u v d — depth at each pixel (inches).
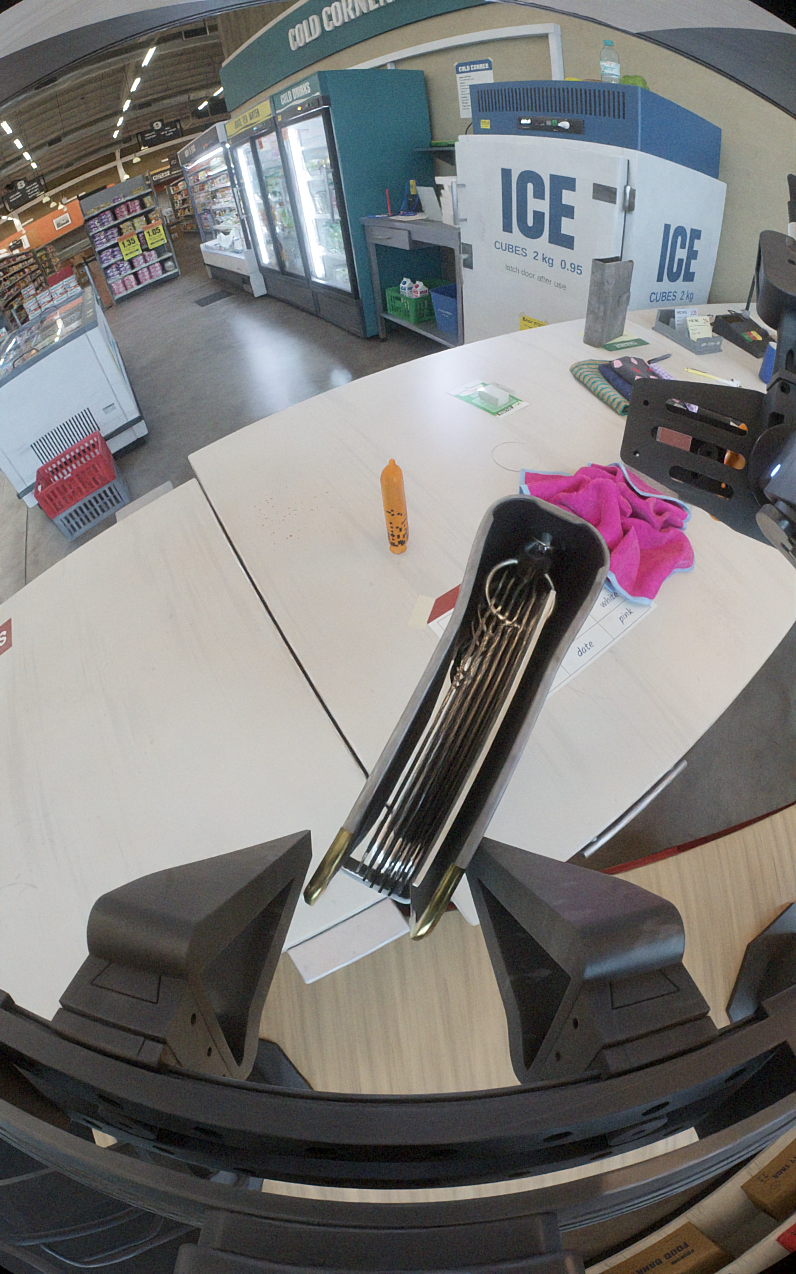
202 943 2.42
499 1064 13.32
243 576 20.52
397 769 6.62
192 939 2.31
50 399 71.06
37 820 15.27
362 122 56.15
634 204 31.26
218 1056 2.32
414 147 65.57
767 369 26.42
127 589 21.08
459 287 70.78
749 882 15.41
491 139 37.30
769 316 4.26
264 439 26.04
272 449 25.36
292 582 20.02
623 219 33.71
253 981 3.28
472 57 37.53
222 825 14.95
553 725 15.65
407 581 19.41
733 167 26.90
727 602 17.29
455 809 4.75
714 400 5.98
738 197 30.80
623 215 33.19
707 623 16.90
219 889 3.03
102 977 2.02
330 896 13.48
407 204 78.89
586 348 29.74
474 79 43.24
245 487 23.81
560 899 2.87
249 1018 2.98
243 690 17.59
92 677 18.65
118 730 17.18
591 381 25.50
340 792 15.26
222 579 20.59
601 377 25.78
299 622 18.92
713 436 6.22
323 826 14.71
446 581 19.22
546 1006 3.00
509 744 4.77
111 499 79.88
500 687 5.44
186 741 16.70
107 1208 8.43
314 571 20.20
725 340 32.19
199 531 22.47
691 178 28.65
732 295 45.38
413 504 21.71
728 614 16.99
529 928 3.06
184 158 111.71
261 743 16.42
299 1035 14.74
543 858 3.88
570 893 2.95
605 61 16.84
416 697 4.69
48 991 11.36
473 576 5.05
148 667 18.59
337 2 30.54
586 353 29.25
